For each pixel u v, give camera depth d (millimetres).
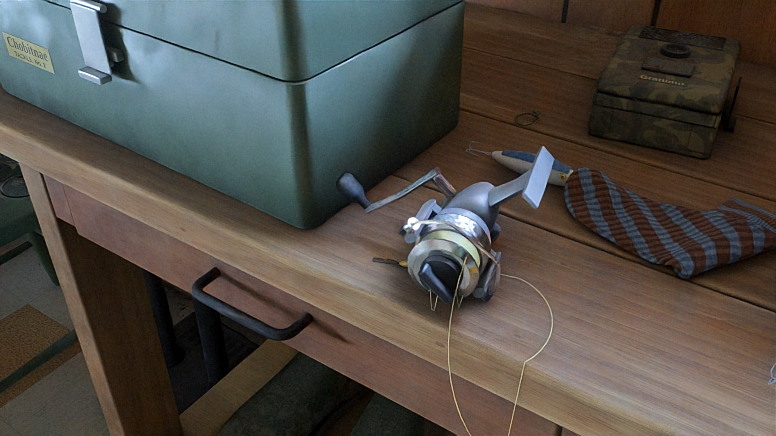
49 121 669
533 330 445
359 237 523
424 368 527
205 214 547
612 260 500
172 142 573
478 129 653
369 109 529
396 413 970
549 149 623
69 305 855
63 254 795
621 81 604
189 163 573
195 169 571
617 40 819
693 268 474
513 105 690
